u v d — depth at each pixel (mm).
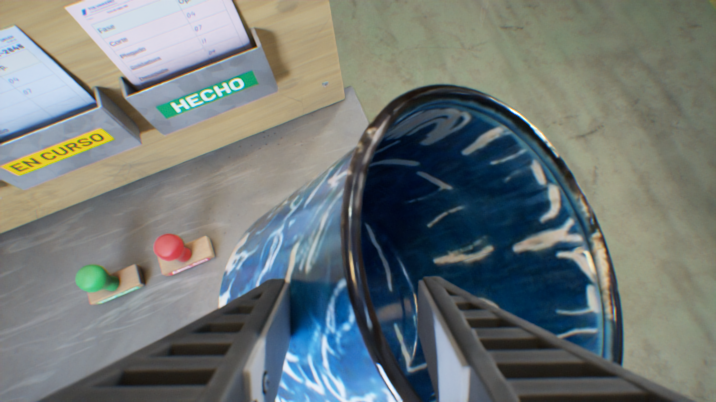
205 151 551
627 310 1335
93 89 397
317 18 425
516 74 1585
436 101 113
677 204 1419
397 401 80
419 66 1616
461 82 1588
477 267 167
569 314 136
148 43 371
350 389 97
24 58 341
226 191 543
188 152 539
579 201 135
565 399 57
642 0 1645
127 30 353
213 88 421
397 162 152
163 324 500
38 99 377
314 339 100
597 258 133
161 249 460
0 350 502
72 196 528
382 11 1694
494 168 145
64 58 358
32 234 540
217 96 433
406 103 104
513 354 67
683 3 1632
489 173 147
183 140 514
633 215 1416
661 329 1314
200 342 73
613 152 1481
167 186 549
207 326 81
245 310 90
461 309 91
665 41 1591
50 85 370
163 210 540
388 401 89
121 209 543
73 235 537
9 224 529
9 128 392
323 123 562
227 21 381
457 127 132
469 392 65
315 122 563
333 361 97
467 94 119
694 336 1304
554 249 143
